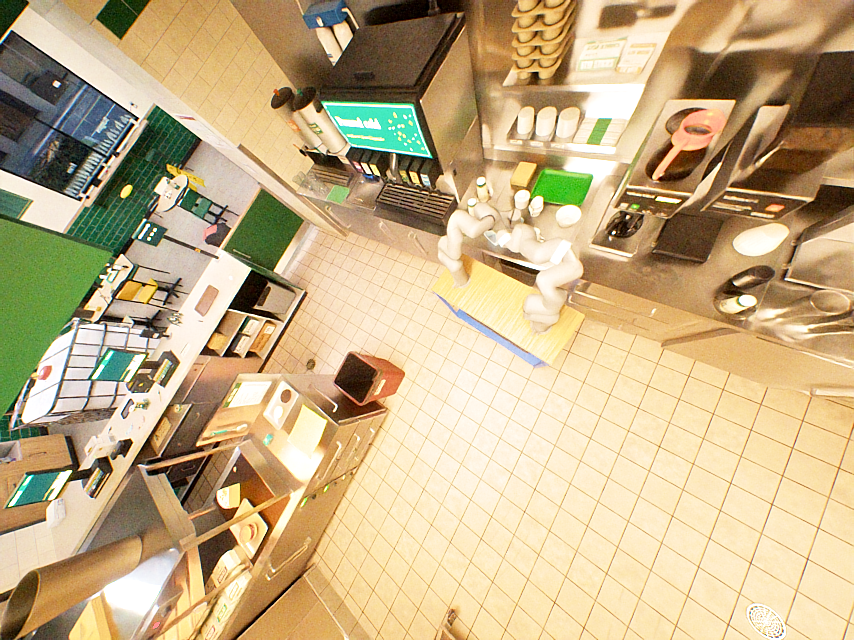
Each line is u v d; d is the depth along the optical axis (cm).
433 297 272.0
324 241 359.0
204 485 311.0
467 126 151.0
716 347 139.4
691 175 89.7
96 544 128.9
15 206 456.2
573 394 202.5
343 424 177.3
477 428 220.4
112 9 139.1
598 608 164.7
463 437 222.3
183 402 257.0
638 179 95.7
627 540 168.7
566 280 88.4
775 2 76.8
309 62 188.5
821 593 137.0
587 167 154.4
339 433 174.2
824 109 67.6
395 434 244.5
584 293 152.0
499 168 181.0
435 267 281.7
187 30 163.3
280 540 164.3
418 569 206.3
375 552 221.3
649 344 194.2
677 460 171.0
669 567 158.8
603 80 95.7
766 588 143.7
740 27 83.8
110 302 381.7
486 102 150.8
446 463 221.2
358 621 210.4
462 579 194.3
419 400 245.6
